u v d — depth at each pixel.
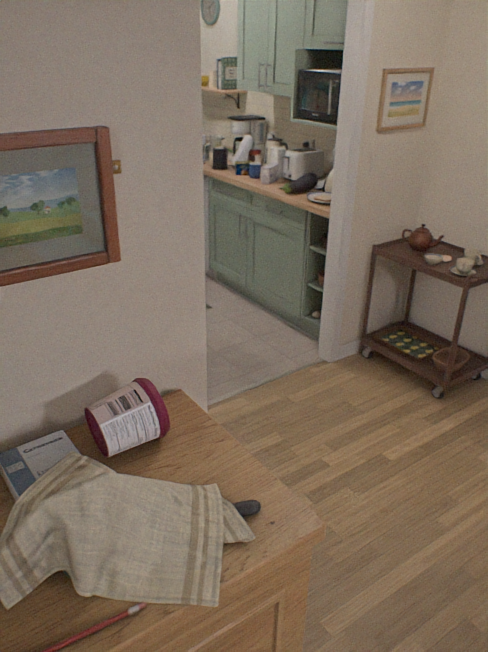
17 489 0.862
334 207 3.114
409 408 3.080
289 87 3.622
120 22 0.843
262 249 3.901
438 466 2.668
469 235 3.208
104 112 0.880
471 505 2.448
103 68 0.854
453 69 3.032
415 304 3.657
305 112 3.470
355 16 2.673
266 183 3.753
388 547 2.243
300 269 3.603
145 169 0.956
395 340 3.485
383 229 3.314
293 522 0.849
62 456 0.930
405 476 2.605
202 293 1.127
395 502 2.459
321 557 2.197
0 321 0.912
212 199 4.249
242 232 4.034
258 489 0.910
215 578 0.759
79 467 0.905
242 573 0.769
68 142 0.842
